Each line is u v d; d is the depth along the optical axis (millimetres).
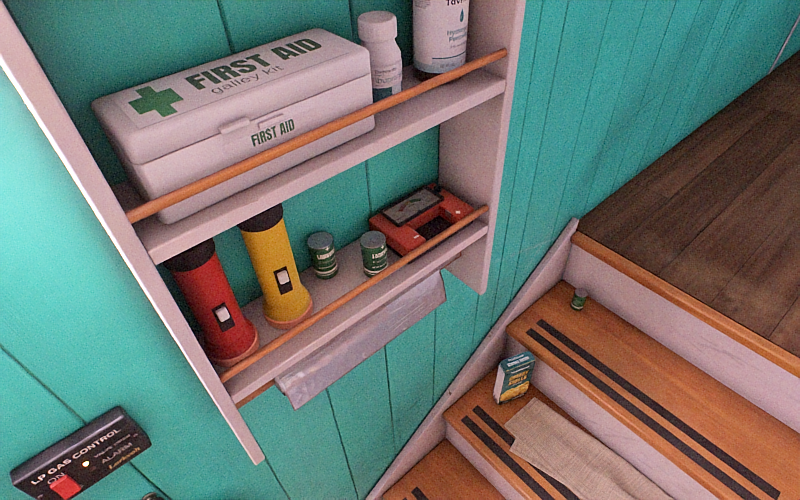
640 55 1030
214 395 507
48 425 524
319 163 449
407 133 497
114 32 376
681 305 1102
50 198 407
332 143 460
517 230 1075
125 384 565
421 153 709
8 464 516
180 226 391
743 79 1689
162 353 579
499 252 1072
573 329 1275
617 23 893
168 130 349
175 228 389
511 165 905
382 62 482
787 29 1730
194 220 396
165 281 529
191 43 418
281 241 518
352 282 650
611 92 1029
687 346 1172
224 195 410
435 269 690
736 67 1555
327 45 441
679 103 1364
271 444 855
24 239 411
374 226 692
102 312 496
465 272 838
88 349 508
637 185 1404
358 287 597
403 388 1112
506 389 1273
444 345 1140
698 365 1174
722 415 1089
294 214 605
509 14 516
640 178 1428
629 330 1266
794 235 1232
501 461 1218
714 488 980
